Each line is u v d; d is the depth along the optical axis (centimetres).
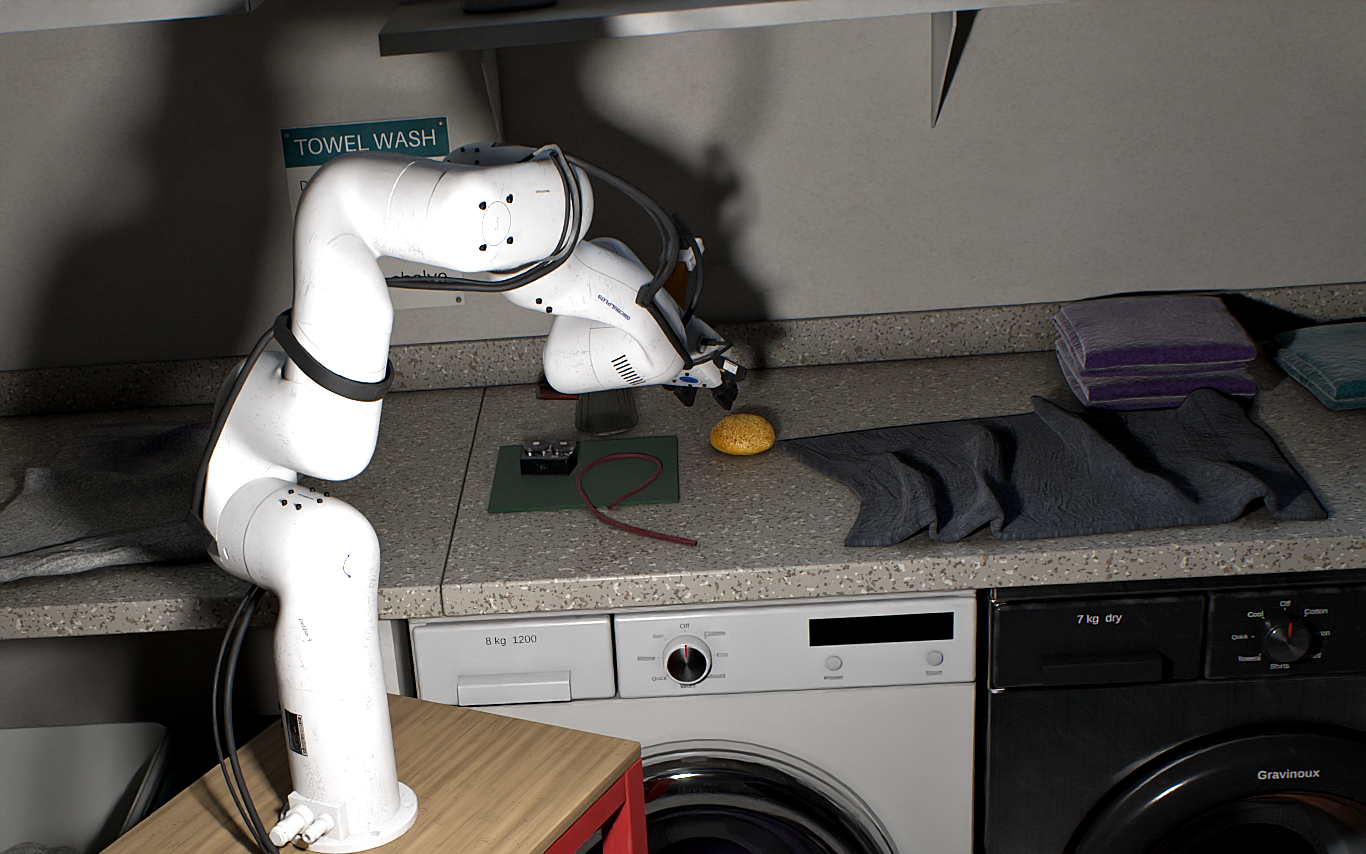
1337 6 238.6
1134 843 217.4
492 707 223.0
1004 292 256.2
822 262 256.0
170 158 255.6
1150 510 207.9
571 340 198.8
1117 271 254.1
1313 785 213.3
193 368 266.0
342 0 245.7
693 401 227.6
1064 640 212.3
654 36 245.2
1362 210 248.8
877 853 223.5
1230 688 213.9
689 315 207.4
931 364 256.9
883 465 224.1
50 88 252.7
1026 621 211.6
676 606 215.9
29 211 259.8
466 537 219.4
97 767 275.9
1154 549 201.7
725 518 217.8
